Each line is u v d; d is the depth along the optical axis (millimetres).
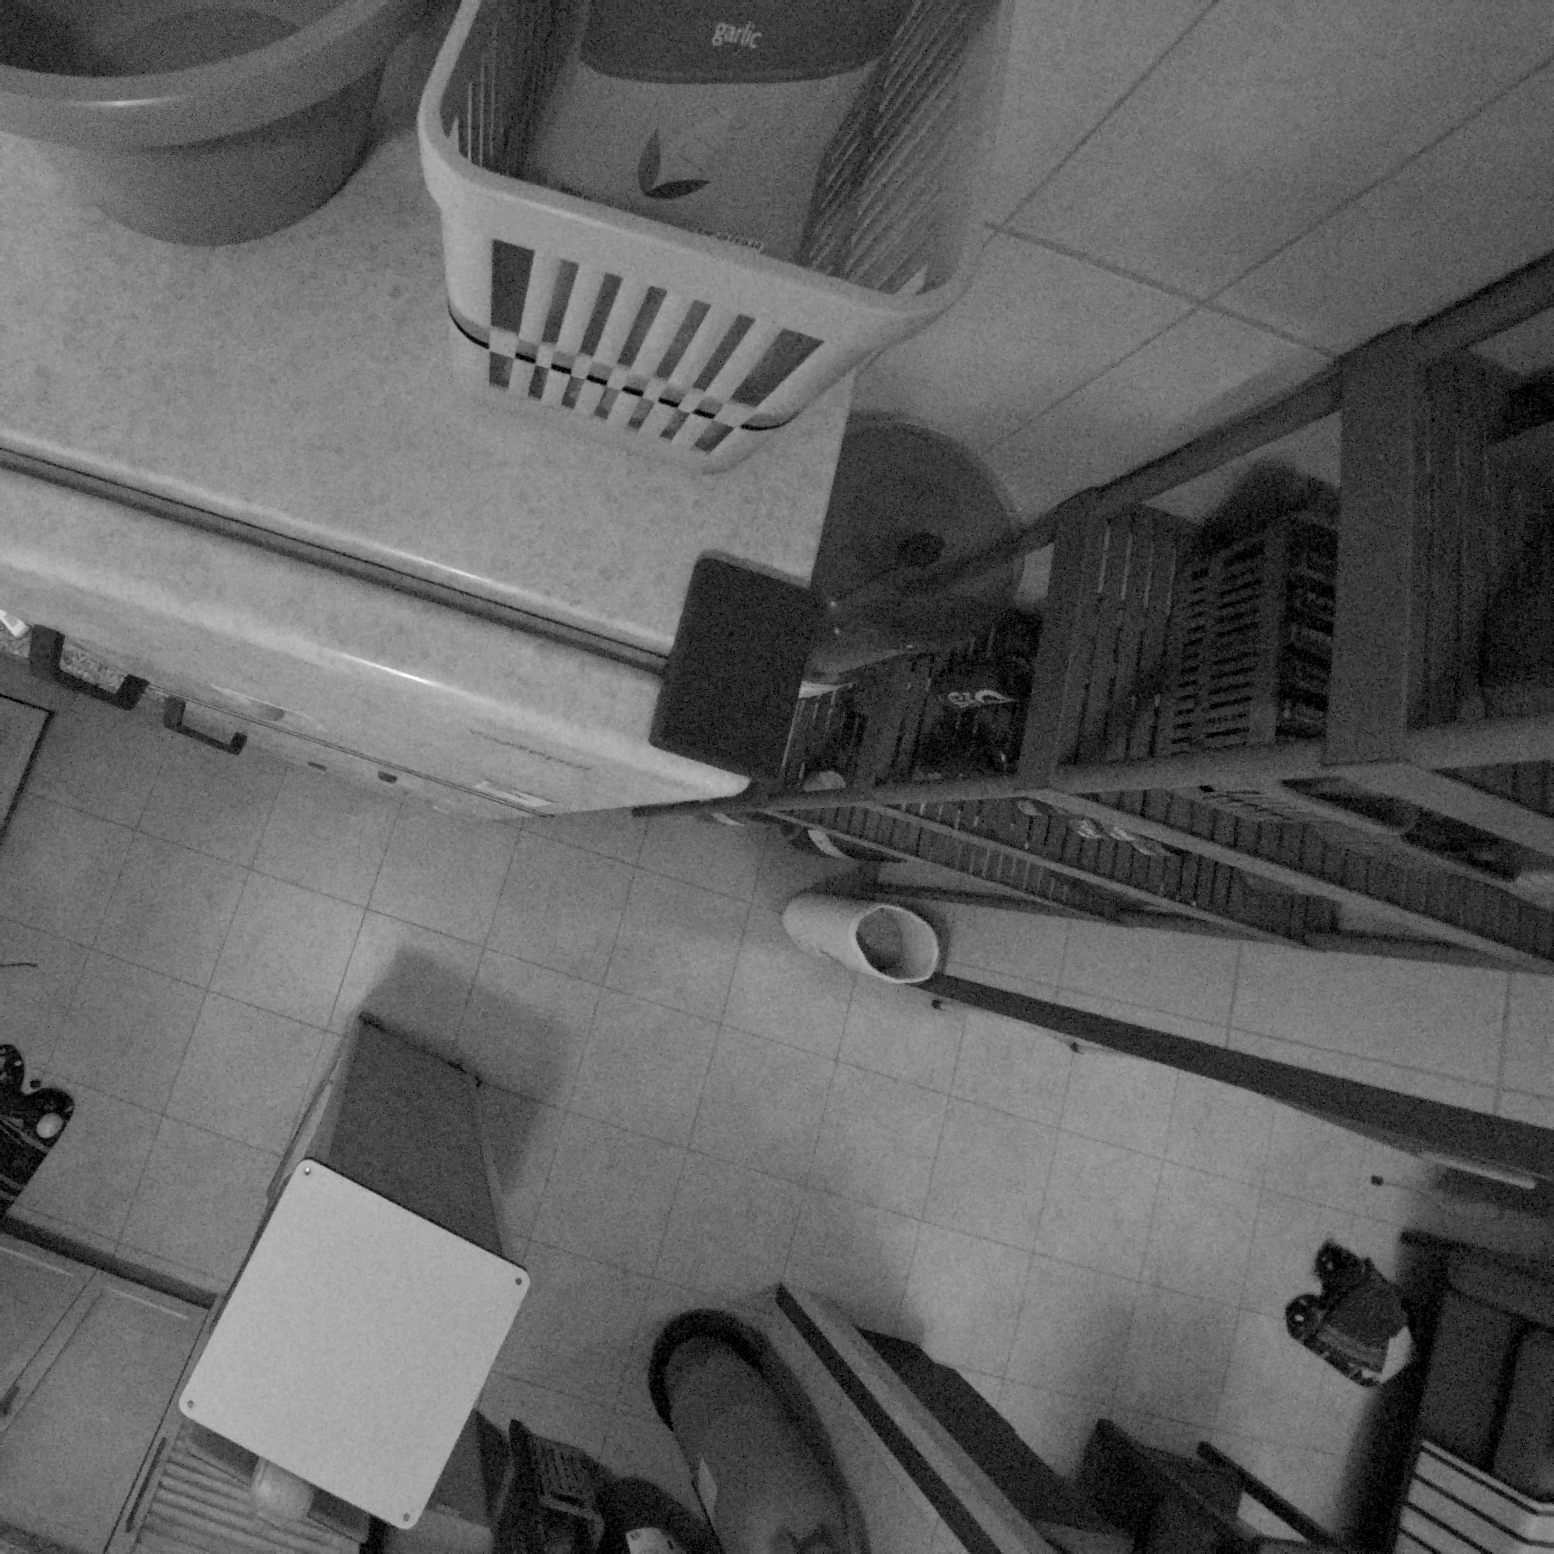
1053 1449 1653
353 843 1882
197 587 295
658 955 1847
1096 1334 1701
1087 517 669
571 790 443
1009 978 1379
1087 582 663
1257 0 319
